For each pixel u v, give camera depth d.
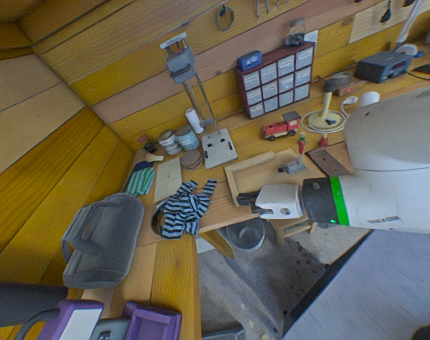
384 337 0.294
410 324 0.293
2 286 0.325
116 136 1.008
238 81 0.836
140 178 0.849
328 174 0.510
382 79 0.709
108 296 0.501
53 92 0.704
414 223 0.225
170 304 0.426
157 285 0.471
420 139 0.170
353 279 0.357
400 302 0.314
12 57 0.599
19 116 0.552
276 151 0.667
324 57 0.858
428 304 0.301
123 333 0.385
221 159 0.737
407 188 0.221
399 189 0.226
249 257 1.185
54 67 0.729
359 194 0.261
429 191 0.211
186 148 0.888
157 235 0.592
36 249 0.477
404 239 0.372
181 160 0.795
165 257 0.522
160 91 0.867
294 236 1.174
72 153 0.689
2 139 0.489
